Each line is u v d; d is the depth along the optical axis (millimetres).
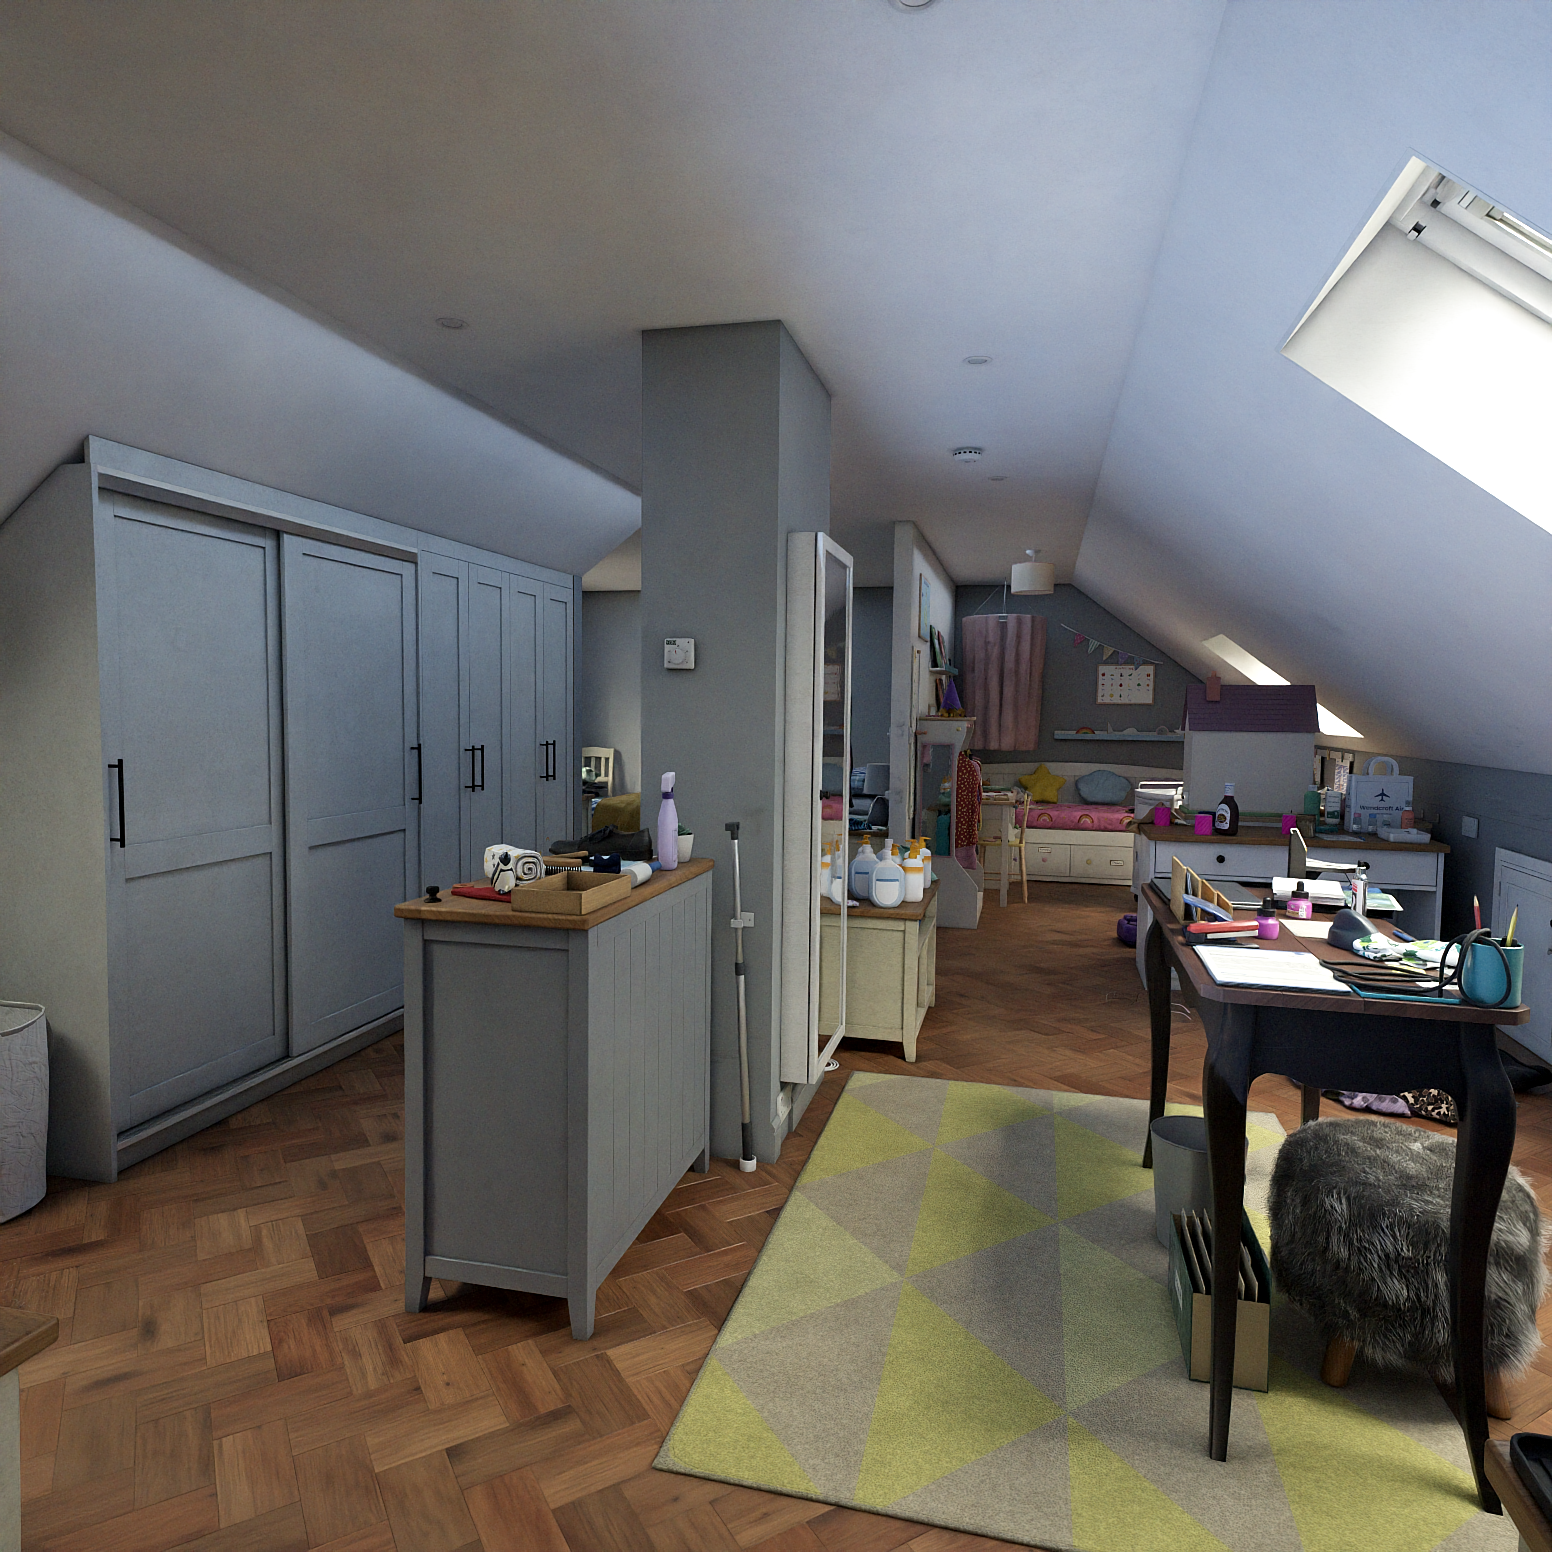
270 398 2999
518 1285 2190
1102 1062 3883
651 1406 1959
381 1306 2273
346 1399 1975
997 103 1824
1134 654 8573
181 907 3101
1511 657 3179
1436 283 2348
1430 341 2357
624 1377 2041
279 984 3499
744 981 2974
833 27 1628
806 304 2727
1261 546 3924
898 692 5913
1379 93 1521
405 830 4111
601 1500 1732
